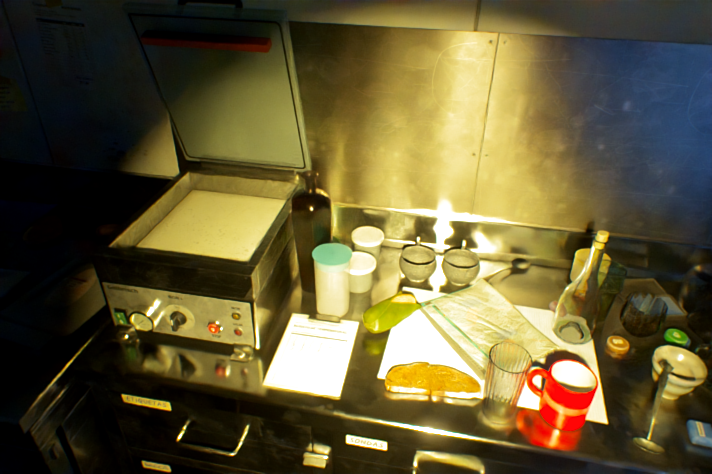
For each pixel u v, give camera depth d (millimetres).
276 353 1073
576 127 1183
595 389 888
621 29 1065
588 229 1309
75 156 1506
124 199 1528
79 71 1357
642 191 1231
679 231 1264
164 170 1470
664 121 1140
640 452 896
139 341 1102
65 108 1427
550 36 1096
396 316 1118
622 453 894
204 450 1076
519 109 1187
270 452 1100
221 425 1083
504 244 1360
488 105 1197
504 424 940
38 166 1527
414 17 1131
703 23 1032
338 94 1253
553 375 956
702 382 947
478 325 1137
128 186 1500
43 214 1527
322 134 1315
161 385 1012
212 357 1067
